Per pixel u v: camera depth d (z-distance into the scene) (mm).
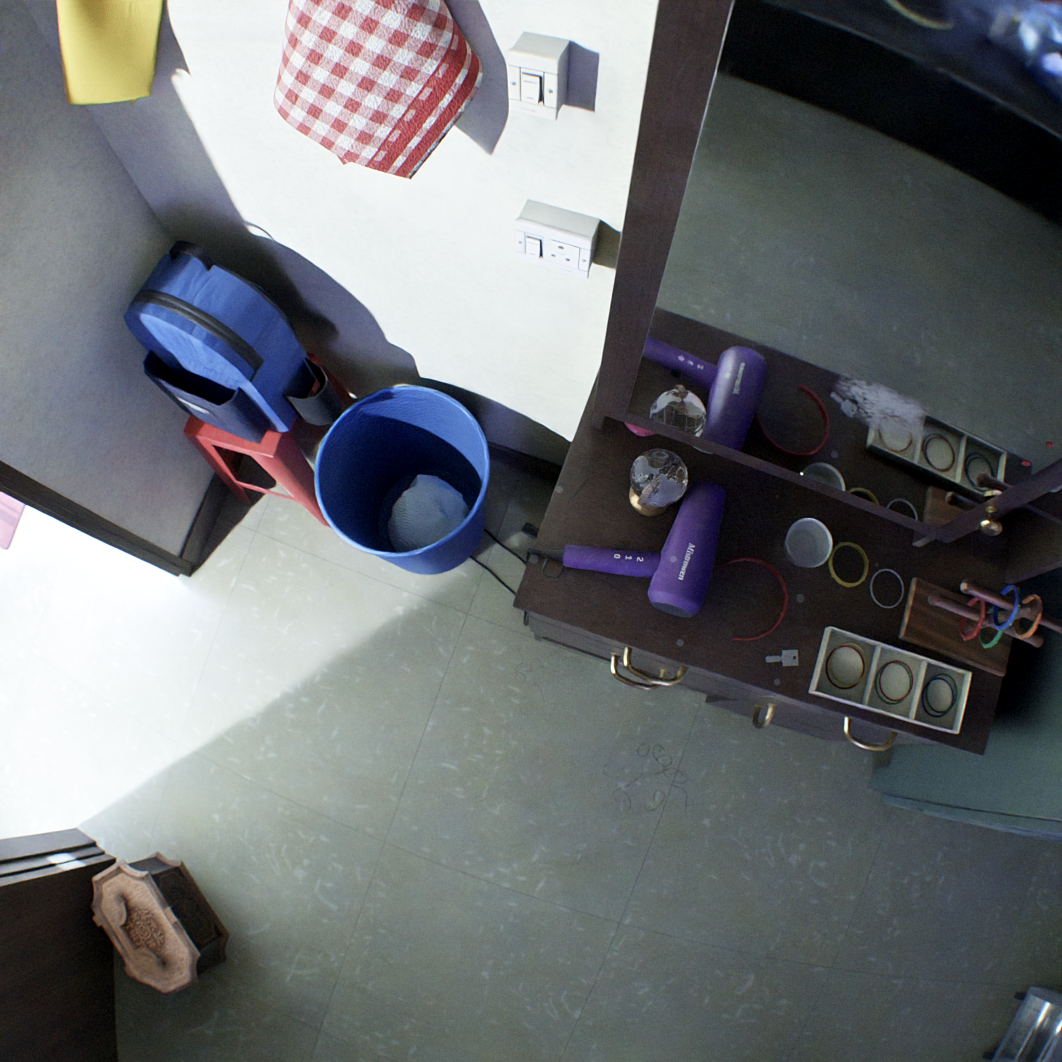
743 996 1543
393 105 636
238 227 1141
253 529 1838
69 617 1761
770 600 1044
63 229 935
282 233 1124
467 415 1489
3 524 1818
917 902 1600
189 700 1718
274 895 1595
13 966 1039
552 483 1880
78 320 1069
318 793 1670
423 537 1651
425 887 1617
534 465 1819
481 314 1200
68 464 1176
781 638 1029
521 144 765
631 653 1116
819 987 1543
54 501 1158
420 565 1596
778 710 1341
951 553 1065
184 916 1442
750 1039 1506
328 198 986
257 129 851
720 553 1060
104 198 1002
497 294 1120
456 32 587
